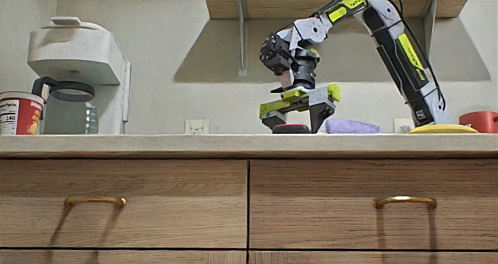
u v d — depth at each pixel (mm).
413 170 1167
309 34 1318
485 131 1324
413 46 1858
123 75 1615
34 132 1302
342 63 1854
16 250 1164
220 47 1885
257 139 1170
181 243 1153
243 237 1150
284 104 1302
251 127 1817
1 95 1292
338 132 1309
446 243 1131
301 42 1308
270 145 1166
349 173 1172
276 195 1167
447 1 1775
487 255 1122
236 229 1155
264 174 1179
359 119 1808
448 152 1149
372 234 1141
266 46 1301
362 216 1150
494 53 1840
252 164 1185
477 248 1126
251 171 1181
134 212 1172
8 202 1188
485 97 1807
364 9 1525
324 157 1192
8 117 1275
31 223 1175
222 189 1175
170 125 1830
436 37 1861
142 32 1910
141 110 1846
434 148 1150
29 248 1183
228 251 1145
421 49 1506
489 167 1162
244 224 1156
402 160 1173
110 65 1468
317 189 1167
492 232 1132
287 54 1274
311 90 1270
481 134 1153
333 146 1160
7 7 1603
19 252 1163
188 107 1842
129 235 1161
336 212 1154
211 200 1171
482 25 1864
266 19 1902
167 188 1180
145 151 1175
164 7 1928
